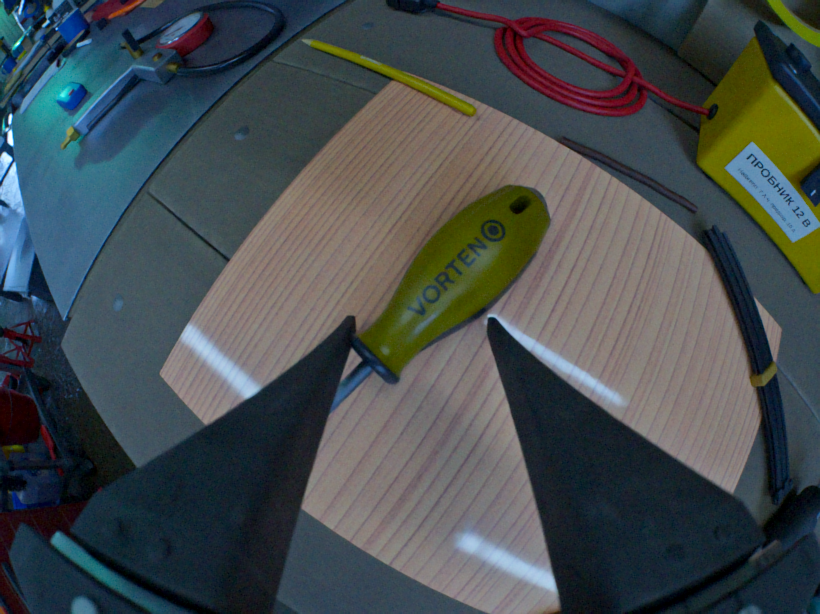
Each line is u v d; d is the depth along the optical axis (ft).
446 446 0.478
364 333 0.438
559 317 0.518
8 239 4.229
